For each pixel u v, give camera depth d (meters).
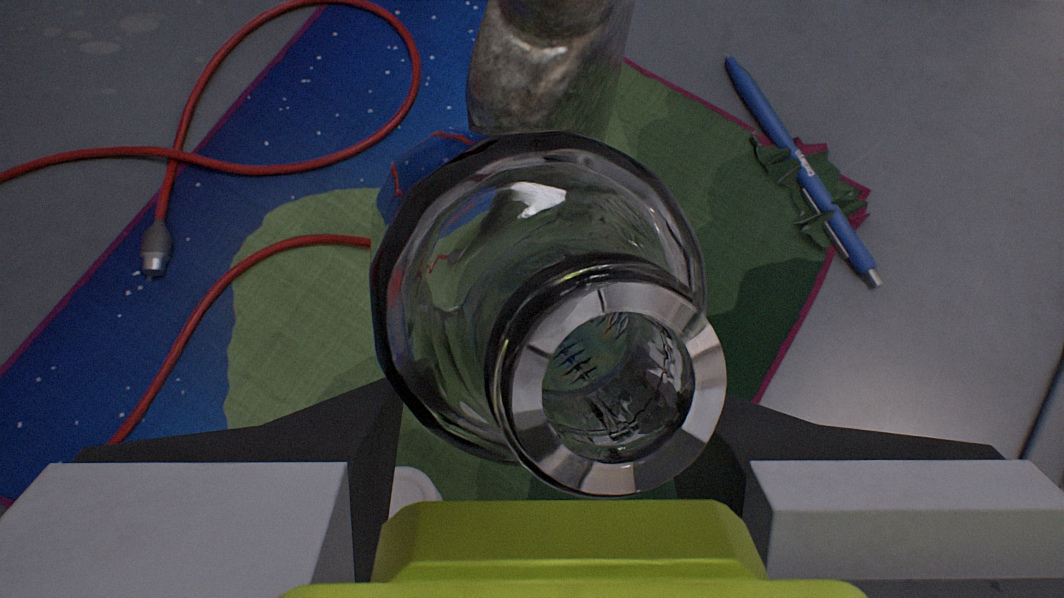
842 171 0.433
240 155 0.428
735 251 0.415
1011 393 0.393
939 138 0.441
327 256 0.409
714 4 0.469
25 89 0.440
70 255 0.407
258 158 0.427
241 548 0.094
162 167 0.426
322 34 0.455
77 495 0.103
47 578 0.089
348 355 0.391
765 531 0.105
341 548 0.107
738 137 0.438
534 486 0.372
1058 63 0.460
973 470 0.111
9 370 0.386
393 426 0.158
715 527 0.079
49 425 0.377
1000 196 0.430
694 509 0.082
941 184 0.431
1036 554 0.106
